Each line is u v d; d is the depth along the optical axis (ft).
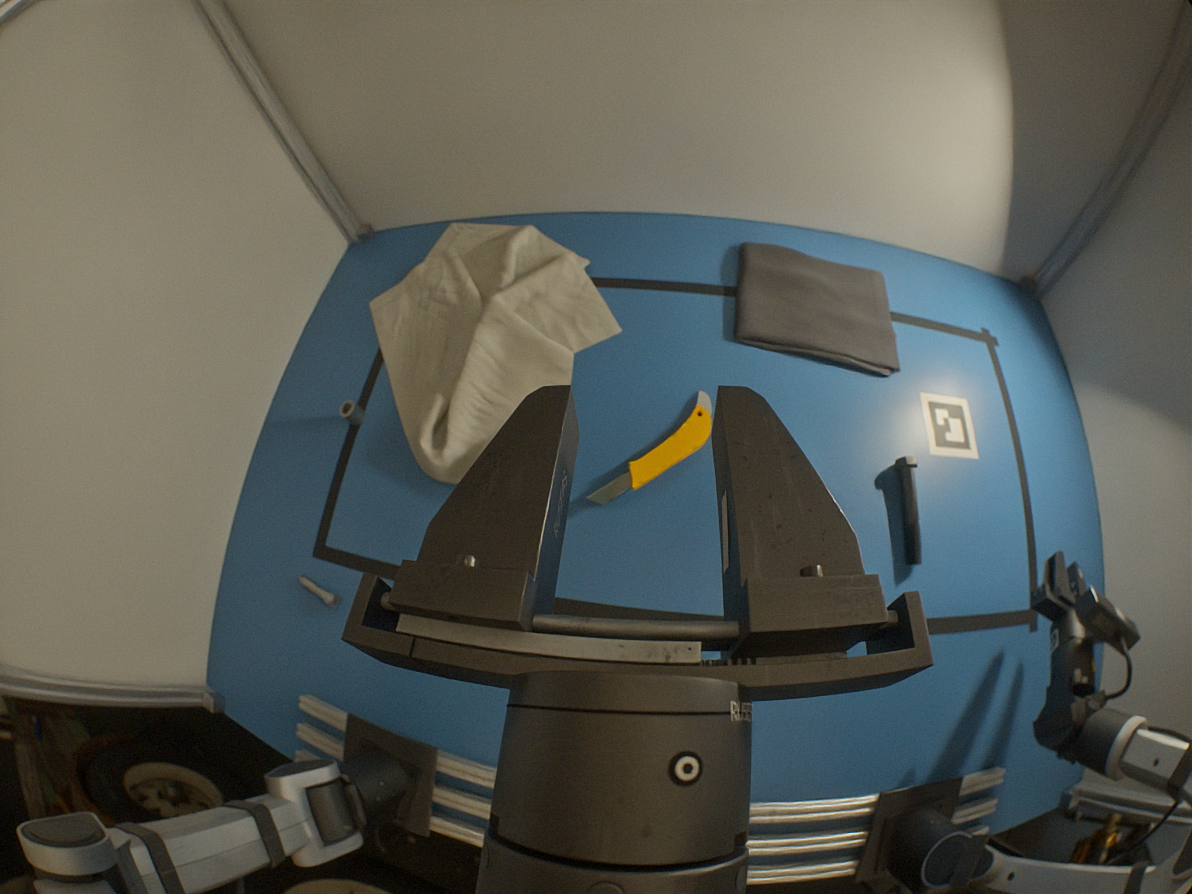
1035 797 0.764
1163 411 0.730
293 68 1.302
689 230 2.126
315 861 0.666
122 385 1.131
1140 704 0.520
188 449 1.548
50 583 0.719
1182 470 0.592
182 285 1.368
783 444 0.402
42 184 0.451
